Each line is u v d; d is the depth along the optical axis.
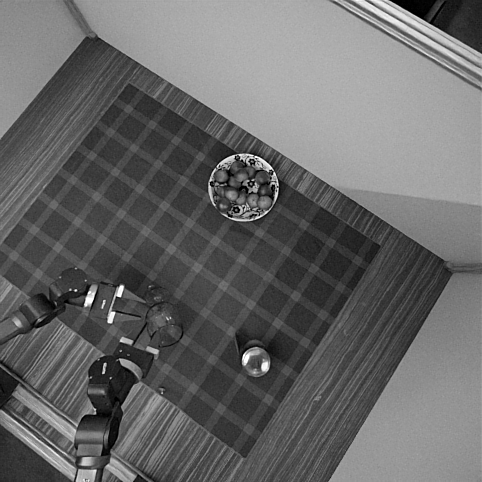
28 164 0.977
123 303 0.918
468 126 0.470
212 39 0.668
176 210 0.954
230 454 0.862
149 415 0.877
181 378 0.889
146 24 0.778
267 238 0.942
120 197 0.961
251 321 0.910
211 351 0.899
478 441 0.555
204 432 0.870
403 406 0.772
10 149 0.984
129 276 0.929
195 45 0.729
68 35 0.979
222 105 0.927
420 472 0.619
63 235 0.946
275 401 0.880
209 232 0.945
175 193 0.962
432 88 0.451
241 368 0.892
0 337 0.613
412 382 0.796
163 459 0.862
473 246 0.761
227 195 0.879
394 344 0.900
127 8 0.765
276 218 0.950
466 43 1.927
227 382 0.887
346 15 0.432
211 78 0.822
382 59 0.459
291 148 0.903
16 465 1.617
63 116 0.998
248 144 0.982
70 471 0.836
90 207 0.957
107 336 0.906
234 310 0.914
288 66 0.599
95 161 0.977
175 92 1.007
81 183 0.967
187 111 0.998
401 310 0.912
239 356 0.894
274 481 0.853
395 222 0.910
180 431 0.871
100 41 1.033
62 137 0.989
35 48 0.914
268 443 0.866
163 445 0.866
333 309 0.913
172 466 0.859
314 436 0.868
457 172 0.571
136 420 0.875
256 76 0.692
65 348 0.902
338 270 0.928
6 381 0.856
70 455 0.859
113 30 0.921
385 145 0.630
